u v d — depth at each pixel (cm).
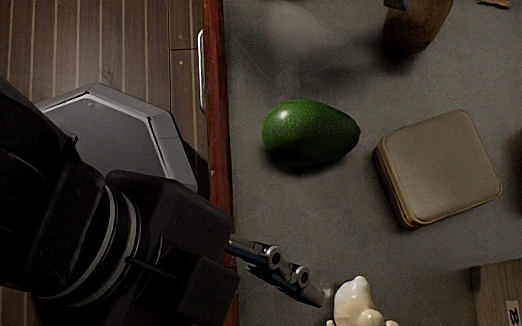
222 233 32.5
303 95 65.2
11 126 22.4
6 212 22.3
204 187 157.1
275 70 65.8
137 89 162.8
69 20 166.9
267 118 59.5
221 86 61.1
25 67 163.4
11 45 164.7
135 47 165.6
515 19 68.2
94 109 133.9
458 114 59.3
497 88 66.1
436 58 66.7
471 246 62.0
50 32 165.9
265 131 59.4
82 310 28.3
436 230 62.3
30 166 23.3
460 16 68.0
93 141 132.2
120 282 27.5
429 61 66.6
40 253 25.0
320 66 66.1
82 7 167.9
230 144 60.6
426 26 60.4
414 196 57.3
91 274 26.4
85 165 26.8
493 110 65.5
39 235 25.1
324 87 65.5
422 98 65.6
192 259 28.8
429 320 60.1
